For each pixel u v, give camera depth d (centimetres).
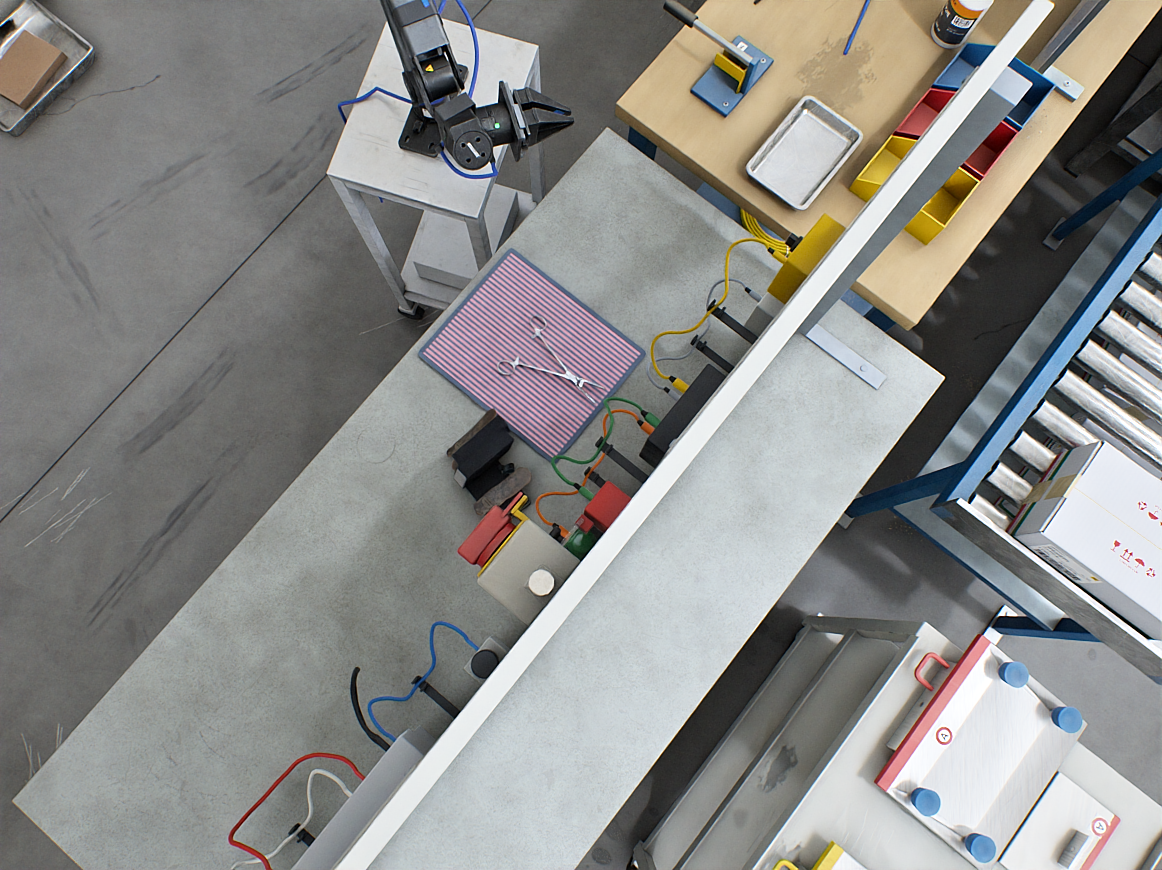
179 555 229.9
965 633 226.4
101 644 225.5
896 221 108.6
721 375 130.4
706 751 220.7
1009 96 82.0
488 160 128.5
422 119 160.8
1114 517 143.8
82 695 223.0
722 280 146.6
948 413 237.7
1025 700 139.9
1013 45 77.5
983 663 139.7
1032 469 161.4
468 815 138.0
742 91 155.0
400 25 126.1
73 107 255.0
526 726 140.7
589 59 258.3
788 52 158.6
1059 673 224.5
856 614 227.3
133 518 231.8
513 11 261.3
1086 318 165.4
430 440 149.7
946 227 152.1
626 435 149.9
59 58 255.2
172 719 140.8
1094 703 223.1
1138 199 217.3
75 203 249.2
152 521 231.7
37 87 253.7
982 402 207.2
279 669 142.3
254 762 139.5
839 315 154.2
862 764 140.6
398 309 237.5
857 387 151.6
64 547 230.3
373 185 159.7
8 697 222.9
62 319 242.5
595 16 261.1
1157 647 148.1
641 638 143.4
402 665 142.5
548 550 85.6
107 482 233.7
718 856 167.6
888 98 156.9
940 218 152.0
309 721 140.7
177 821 137.8
